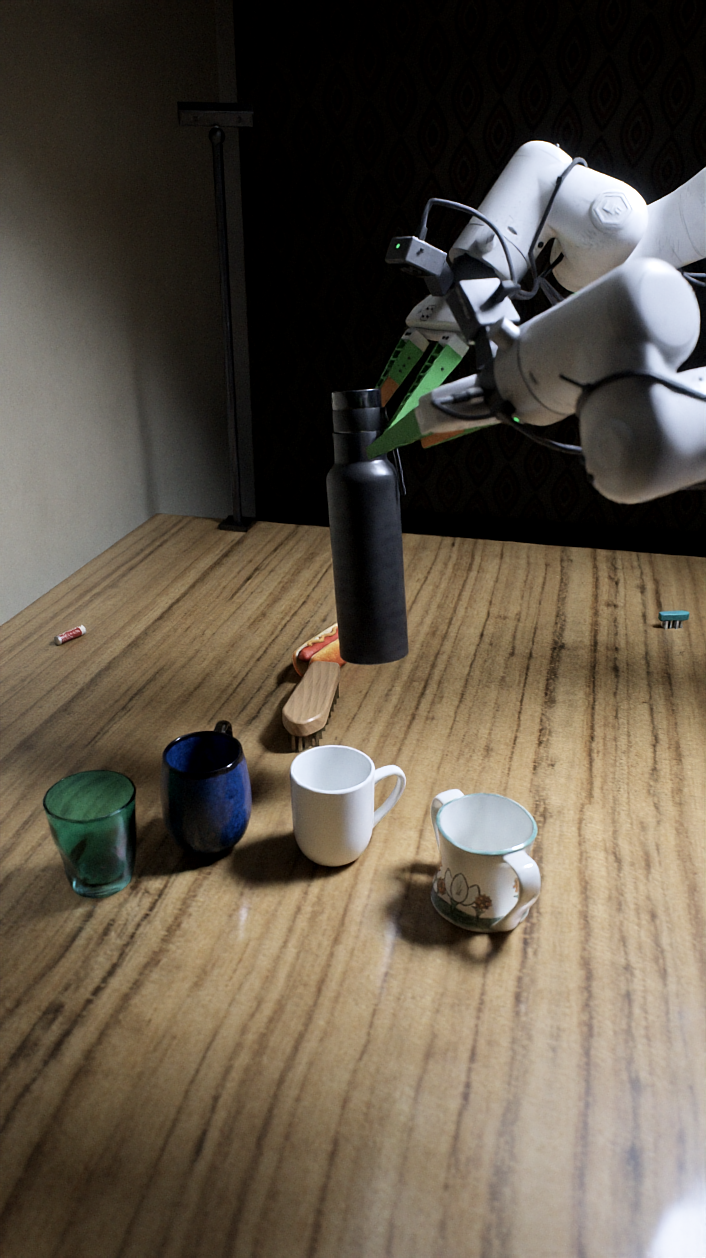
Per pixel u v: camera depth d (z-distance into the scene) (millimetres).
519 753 1114
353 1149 653
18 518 1542
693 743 1135
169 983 789
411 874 916
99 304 1727
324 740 1139
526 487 4264
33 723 1174
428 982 791
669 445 579
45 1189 626
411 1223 606
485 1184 630
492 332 675
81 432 1710
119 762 1094
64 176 1573
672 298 595
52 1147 654
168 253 1985
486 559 1701
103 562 1683
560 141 3664
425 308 937
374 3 3619
